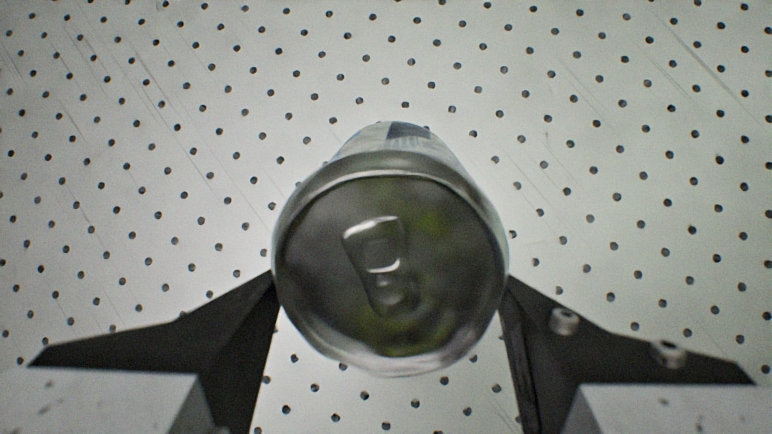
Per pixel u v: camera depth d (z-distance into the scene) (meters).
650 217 0.274
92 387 0.069
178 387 0.070
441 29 0.304
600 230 0.275
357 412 0.270
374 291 0.110
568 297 0.270
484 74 0.297
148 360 0.078
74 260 0.299
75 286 0.296
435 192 0.103
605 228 0.275
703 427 0.064
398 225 0.104
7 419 0.063
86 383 0.070
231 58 0.314
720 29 0.289
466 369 0.269
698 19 0.292
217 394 0.081
